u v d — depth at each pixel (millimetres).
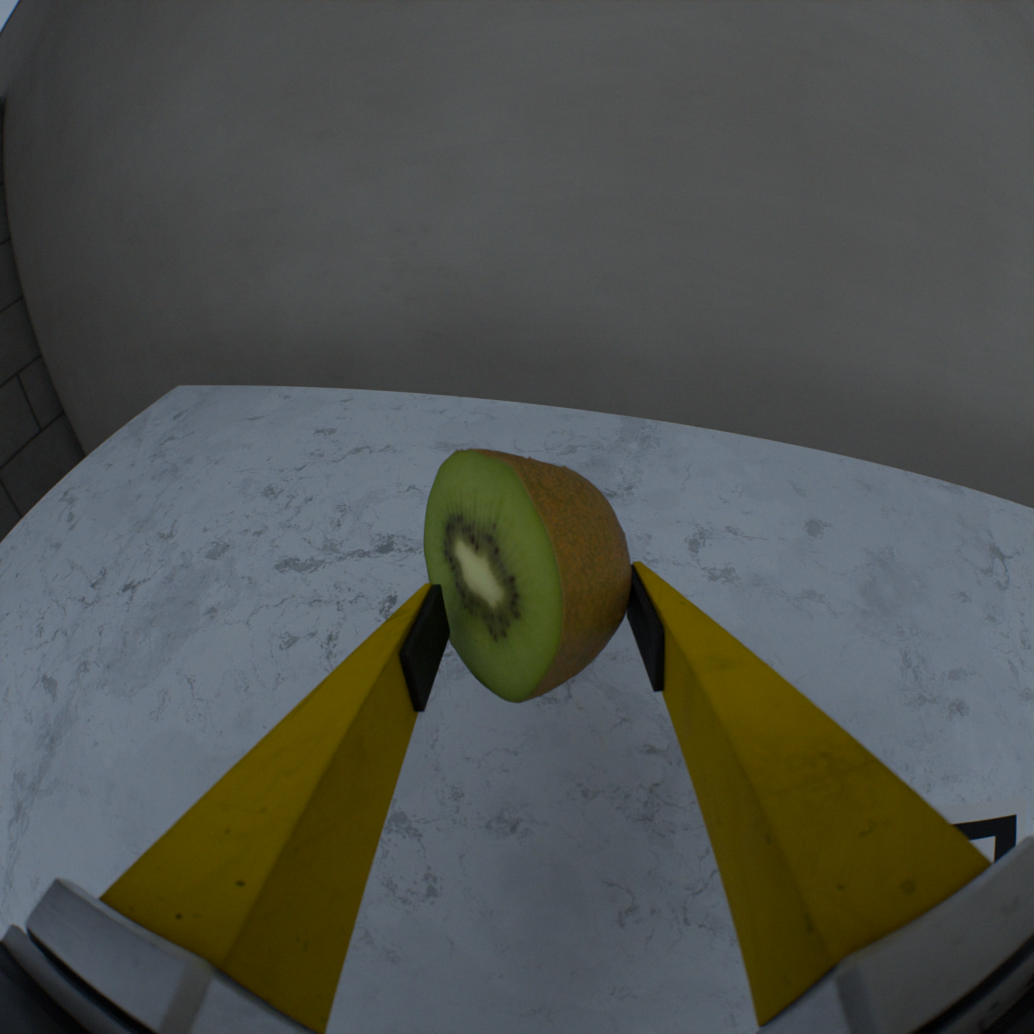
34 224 494
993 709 120
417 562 227
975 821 88
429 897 113
